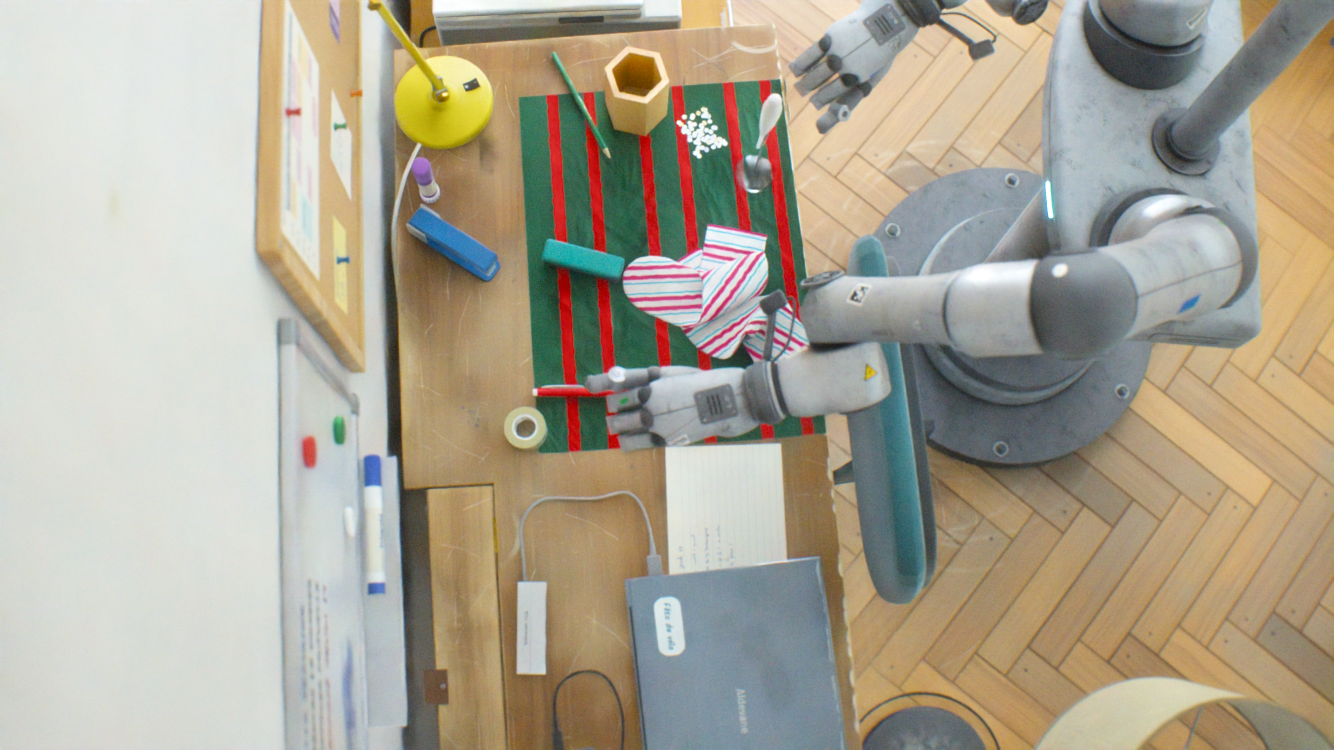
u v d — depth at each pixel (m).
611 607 1.550
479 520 1.589
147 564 0.732
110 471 0.690
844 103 1.490
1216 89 1.511
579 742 1.494
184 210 0.869
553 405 1.636
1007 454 2.288
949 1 1.479
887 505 1.393
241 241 1.013
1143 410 2.356
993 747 2.154
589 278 1.693
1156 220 1.493
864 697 2.192
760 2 2.663
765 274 1.673
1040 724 2.165
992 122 2.563
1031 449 2.290
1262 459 2.316
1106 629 2.219
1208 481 2.306
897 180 2.524
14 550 0.559
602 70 1.797
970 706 2.181
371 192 1.673
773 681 1.496
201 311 0.891
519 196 1.735
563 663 1.527
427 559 1.910
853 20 1.480
